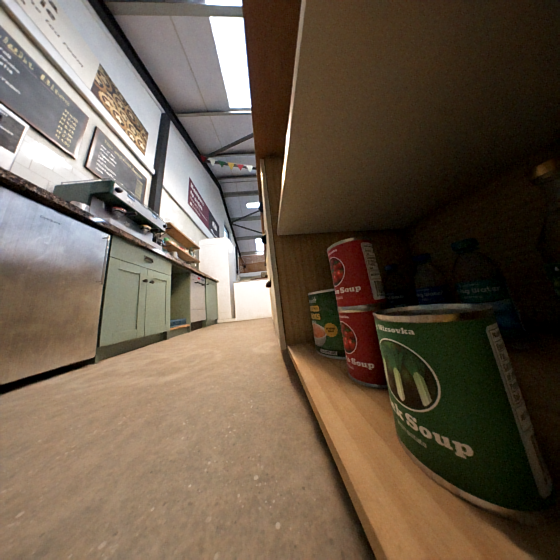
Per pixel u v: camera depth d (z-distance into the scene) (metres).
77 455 0.224
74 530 0.137
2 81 0.783
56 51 1.047
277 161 0.590
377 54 0.132
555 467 0.078
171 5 1.421
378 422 0.130
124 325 0.958
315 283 0.490
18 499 0.166
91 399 0.398
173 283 1.935
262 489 0.164
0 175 0.479
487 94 0.168
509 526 0.061
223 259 3.250
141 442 0.244
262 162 0.597
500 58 0.138
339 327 0.297
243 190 6.211
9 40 0.810
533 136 0.225
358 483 0.087
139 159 1.838
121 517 0.146
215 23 1.694
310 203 0.361
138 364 0.695
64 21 1.097
